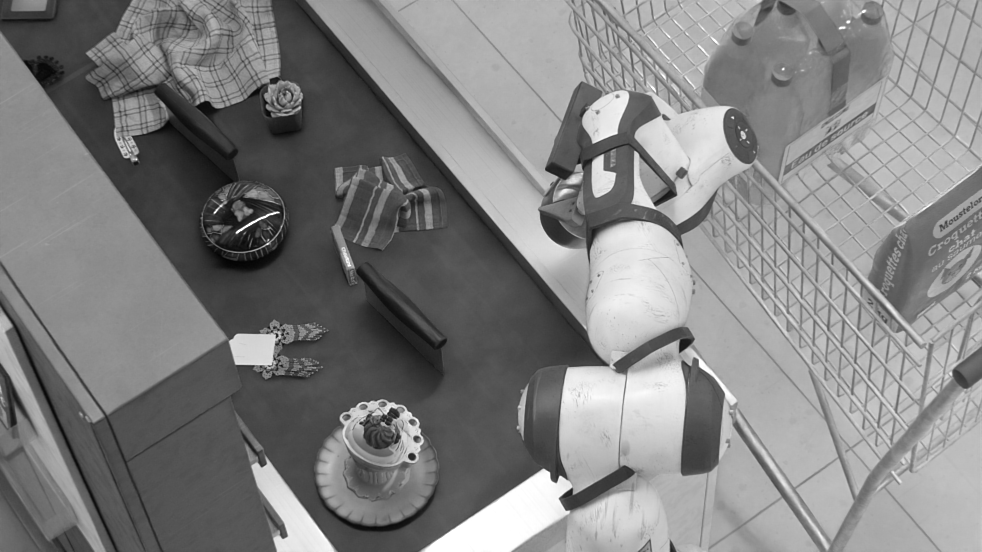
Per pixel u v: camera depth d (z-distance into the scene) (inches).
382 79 127.58
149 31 130.03
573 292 121.86
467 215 124.49
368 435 111.66
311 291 122.56
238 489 94.92
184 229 124.77
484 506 116.08
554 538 115.70
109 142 127.75
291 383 119.92
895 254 128.73
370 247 123.75
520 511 114.54
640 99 105.53
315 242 124.03
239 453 92.62
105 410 84.16
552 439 94.54
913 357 117.12
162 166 126.82
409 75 129.07
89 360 85.20
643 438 93.84
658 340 94.59
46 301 86.51
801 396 155.97
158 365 84.98
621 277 96.06
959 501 151.63
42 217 88.35
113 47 129.36
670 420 93.75
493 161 126.06
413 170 125.91
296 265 123.38
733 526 151.49
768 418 155.26
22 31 131.81
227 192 123.35
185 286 86.59
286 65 129.80
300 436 118.40
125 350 85.34
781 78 128.29
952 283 134.30
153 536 93.36
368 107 128.17
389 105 127.60
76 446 95.41
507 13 172.54
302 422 118.79
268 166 126.53
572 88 168.99
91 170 89.31
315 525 114.59
